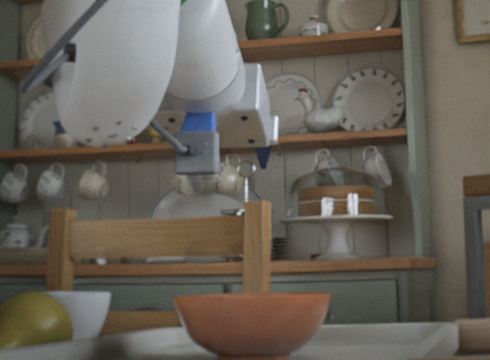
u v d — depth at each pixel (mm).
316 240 2900
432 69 2951
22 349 663
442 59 2950
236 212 2575
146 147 2881
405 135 2715
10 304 822
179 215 2995
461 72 2929
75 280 2609
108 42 717
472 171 2863
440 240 2846
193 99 879
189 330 765
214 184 2795
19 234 2772
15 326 802
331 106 2969
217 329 743
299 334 755
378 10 2974
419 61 2884
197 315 750
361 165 2913
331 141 2790
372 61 2966
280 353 762
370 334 916
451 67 2939
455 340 837
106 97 746
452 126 2903
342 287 2421
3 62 3051
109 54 721
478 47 2931
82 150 2927
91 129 776
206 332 749
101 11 710
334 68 2990
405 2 2773
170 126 951
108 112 761
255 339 741
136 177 3072
